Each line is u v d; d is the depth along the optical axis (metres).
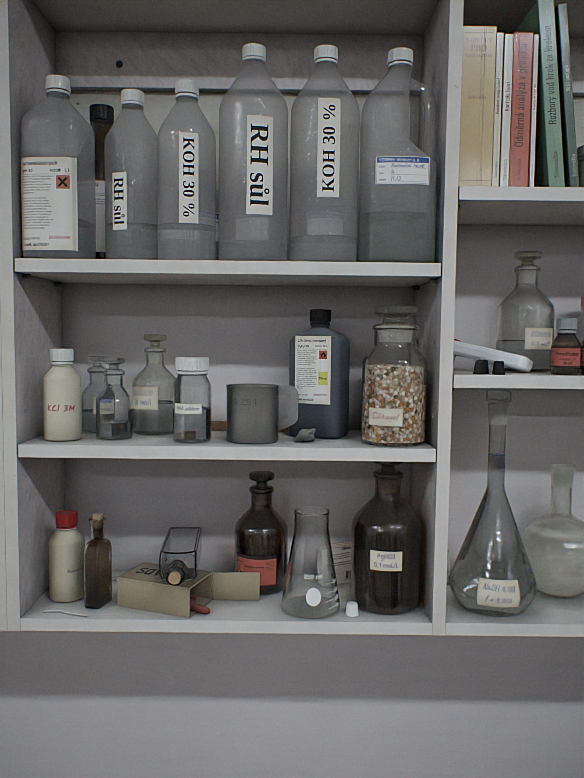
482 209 0.979
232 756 1.182
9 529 0.947
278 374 1.131
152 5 0.985
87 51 1.073
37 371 1.013
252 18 1.021
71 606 1.001
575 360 0.945
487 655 1.167
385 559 0.971
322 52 0.935
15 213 0.926
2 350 0.928
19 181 0.938
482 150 0.921
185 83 0.932
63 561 1.006
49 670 1.170
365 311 1.123
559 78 0.920
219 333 1.125
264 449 0.939
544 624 0.957
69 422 0.965
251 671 1.170
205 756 1.182
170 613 0.973
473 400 1.134
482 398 1.134
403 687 1.172
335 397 1.010
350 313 1.123
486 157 0.922
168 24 1.044
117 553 1.154
